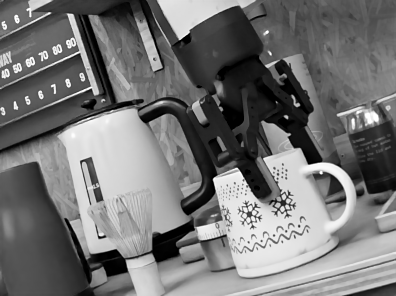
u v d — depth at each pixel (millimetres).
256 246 594
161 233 912
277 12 1088
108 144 939
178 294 645
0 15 1327
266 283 564
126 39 1217
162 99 966
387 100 849
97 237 932
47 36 1276
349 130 745
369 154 726
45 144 1304
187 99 1165
